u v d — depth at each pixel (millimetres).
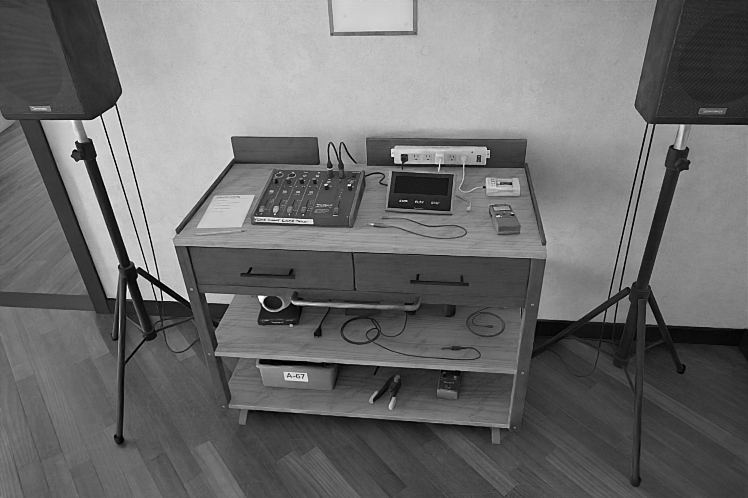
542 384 2284
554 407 2182
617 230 2203
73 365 2482
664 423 2099
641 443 2030
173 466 2024
